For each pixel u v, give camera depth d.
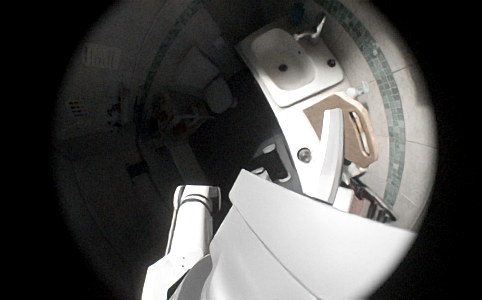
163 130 0.986
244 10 0.337
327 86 0.280
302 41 0.248
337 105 0.140
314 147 0.398
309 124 0.383
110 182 0.731
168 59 0.525
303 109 0.363
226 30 0.499
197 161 2.102
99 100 0.292
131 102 0.628
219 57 0.802
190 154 1.975
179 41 0.426
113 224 0.503
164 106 0.884
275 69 0.446
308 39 0.229
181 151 1.791
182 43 0.457
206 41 0.544
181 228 0.098
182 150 1.822
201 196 0.178
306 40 0.238
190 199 0.148
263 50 0.409
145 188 1.281
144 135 0.978
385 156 0.156
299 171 0.460
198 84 0.917
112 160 0.859
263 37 0.323
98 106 0.315
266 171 1.158
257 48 0.387
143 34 0.210
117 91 0.405
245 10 0.339
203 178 2.040
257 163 1.301
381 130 0.160
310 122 0.368
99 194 0.495
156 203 1.348
